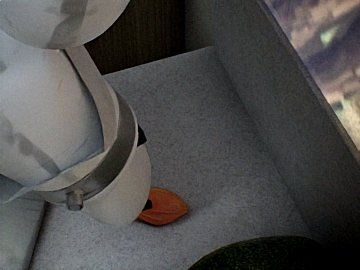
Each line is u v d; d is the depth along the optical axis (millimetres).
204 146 511
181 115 531
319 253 406
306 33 381
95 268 456
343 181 377
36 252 467
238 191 484
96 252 463
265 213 471
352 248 391
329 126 375
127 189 392
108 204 386
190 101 539
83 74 329
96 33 275
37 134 315
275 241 398
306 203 448
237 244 393
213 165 499
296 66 399
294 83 409
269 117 475
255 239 401
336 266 425
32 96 303
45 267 459
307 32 379
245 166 496
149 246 463
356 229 378
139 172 403
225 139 513
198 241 462
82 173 351
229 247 390
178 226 470
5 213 477
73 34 266
